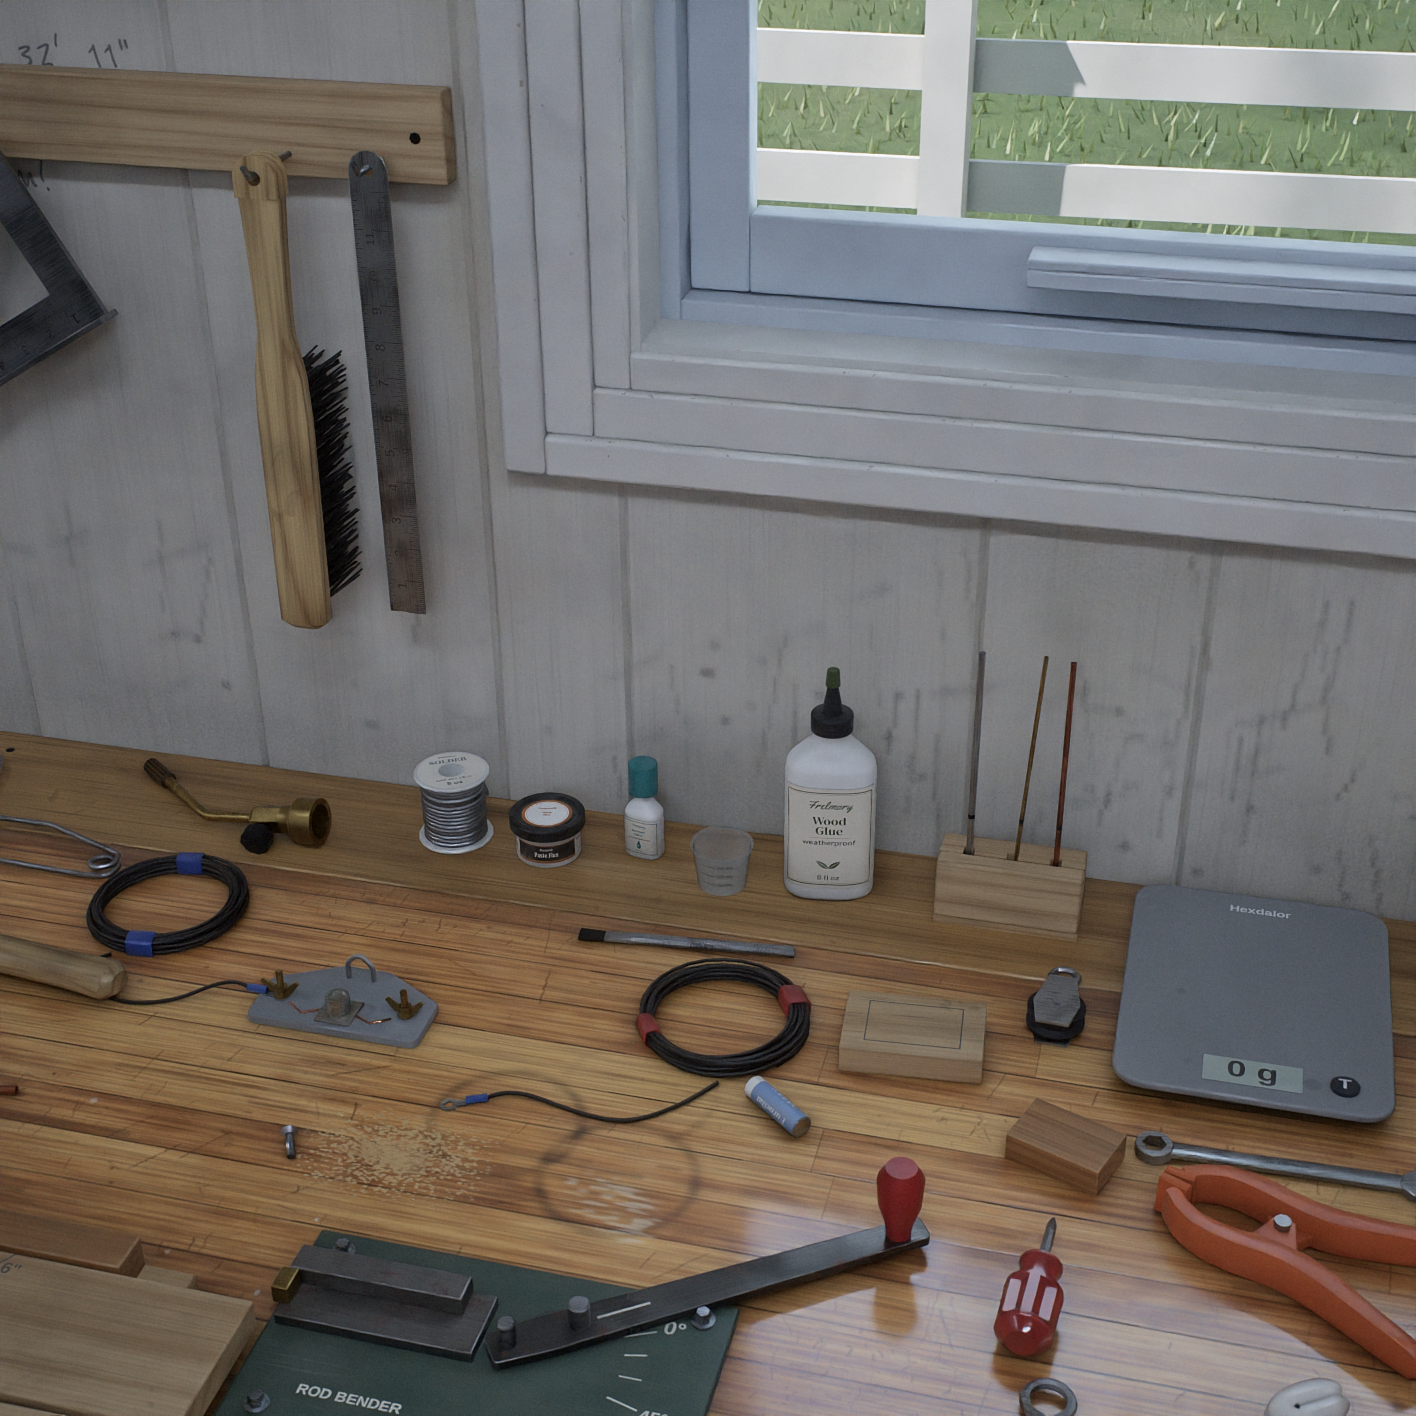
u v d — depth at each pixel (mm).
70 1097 1283
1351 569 1321
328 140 1336
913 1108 1266
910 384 1328
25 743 1663
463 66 1310
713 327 1395
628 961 1399
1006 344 1359
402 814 1564
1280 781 1408
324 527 1446
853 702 1465
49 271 1408
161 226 1422
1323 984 1340
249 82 1332
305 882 1486
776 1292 1134
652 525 1437
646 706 1512
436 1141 1243
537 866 1498
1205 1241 1140
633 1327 1098
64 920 1448
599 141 1302
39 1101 1280
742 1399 1069
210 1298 1093
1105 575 1367
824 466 1362
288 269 1341
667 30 1316
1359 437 1269
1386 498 1279
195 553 1550
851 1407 1064
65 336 1429
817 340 1370
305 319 1428
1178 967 1357
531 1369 1081
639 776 1470
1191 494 1309
